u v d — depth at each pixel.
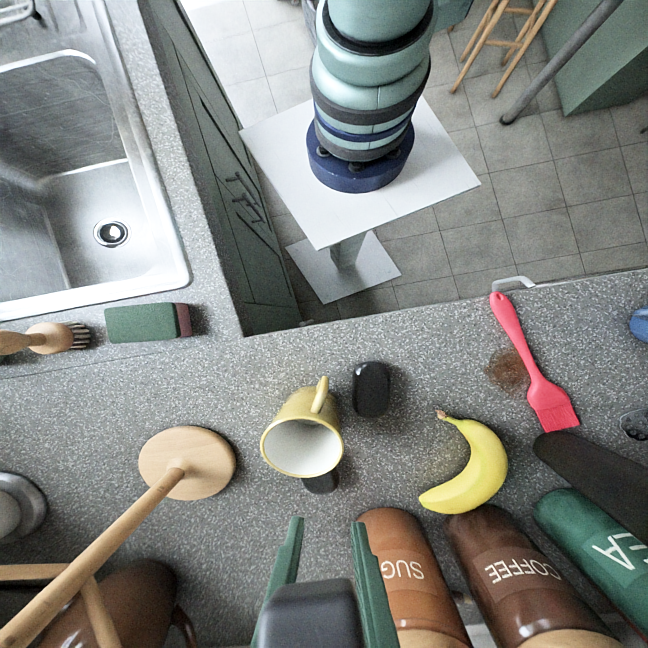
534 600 0.198
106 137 0.427
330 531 0.311
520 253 1.146
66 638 0.237
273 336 0.304
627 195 1.110
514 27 1.107
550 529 0.269
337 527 0.310
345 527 0.309
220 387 0.311
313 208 0.401
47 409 0.326
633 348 0.281
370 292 1.193
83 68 0.322
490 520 0.273
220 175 0.522
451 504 0.269
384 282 1.188
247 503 0.315
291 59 1.168
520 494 0.295
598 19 0.724
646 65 0.897
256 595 0.320
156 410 0.317
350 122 0.265
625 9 0.838
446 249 1.165
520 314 0.286
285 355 0.304
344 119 0.263
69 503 0.330
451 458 0.298
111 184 0.483
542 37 1.102
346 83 0.233
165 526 0.323
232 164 0.693
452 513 0.270
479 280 1.162
